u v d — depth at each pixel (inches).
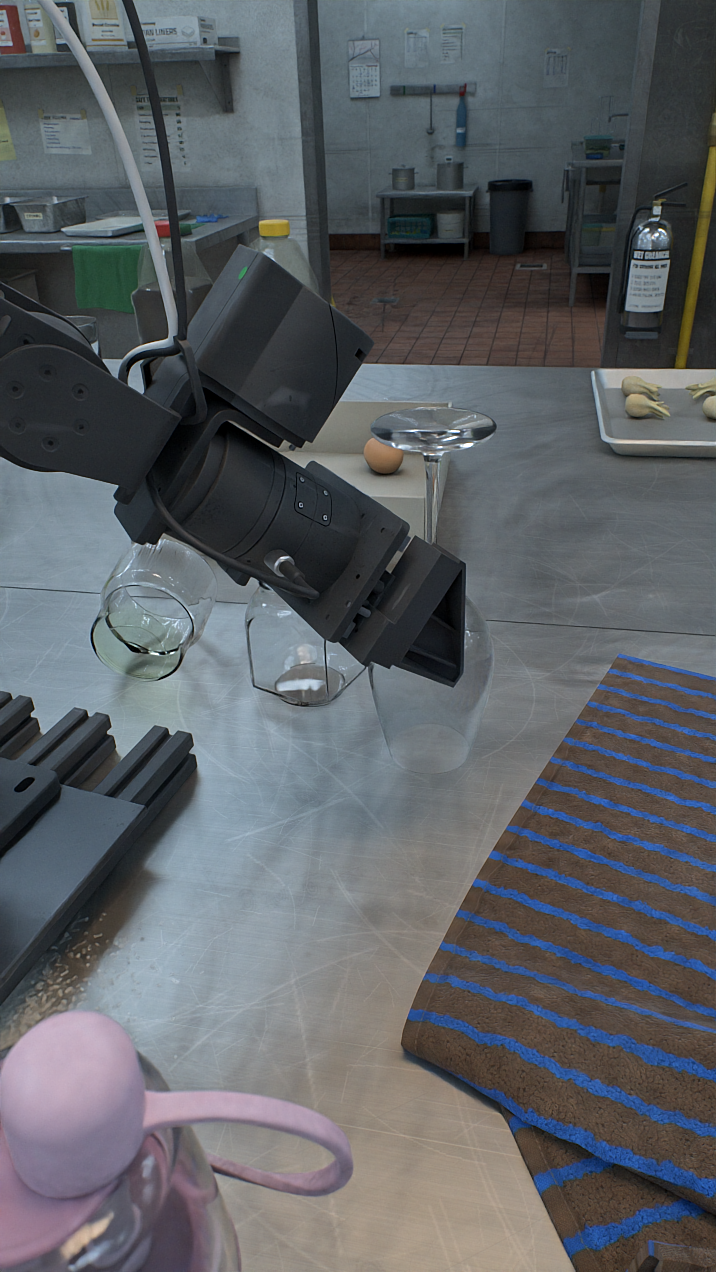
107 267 119.90
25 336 13.41
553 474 40.57
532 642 28.20
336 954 18.14
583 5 295.16
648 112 126.18
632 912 18.62
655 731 23.83
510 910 18.76
